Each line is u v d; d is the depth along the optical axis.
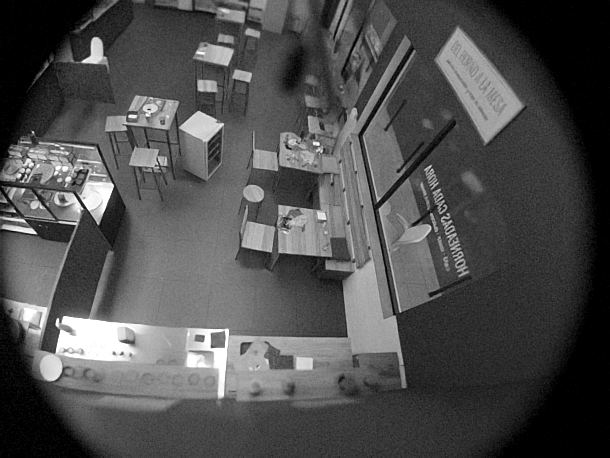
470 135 2.002
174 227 3.753
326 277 3.874
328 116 0.346
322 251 3.364
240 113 5.275
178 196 4.007
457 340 1.922
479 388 1.456
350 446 0.524
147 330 2.258
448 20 2.252
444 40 2.318
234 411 1.151
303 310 3.691
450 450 0.411
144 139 4.340
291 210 3.514
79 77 3.891
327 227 3.568
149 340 2.224
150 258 3.452
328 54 0.415
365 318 3.294
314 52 0.425
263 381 1.775
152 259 3.453
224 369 2.286
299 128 5.196
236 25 7.116
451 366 1.934
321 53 0.410
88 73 3.855
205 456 0.455
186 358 2.244
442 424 0.643
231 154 4.691
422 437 0.538
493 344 1.623
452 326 1.992
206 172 4.090
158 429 0.668
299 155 4.084
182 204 3.961
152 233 3.620
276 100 5.796
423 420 0.735
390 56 3.310
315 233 3.467
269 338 2.445
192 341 2.323
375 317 3.080
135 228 3.584
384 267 3.227
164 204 3.879
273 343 2.433
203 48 4.320
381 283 3.105
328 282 4.004
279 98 5.861
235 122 5.110
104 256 3.097
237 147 4.809
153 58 5.458
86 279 2.680
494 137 1.771
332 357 2.514
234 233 3.968
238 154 4.735
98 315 2.946
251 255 3.873
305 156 4.109
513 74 1.608
